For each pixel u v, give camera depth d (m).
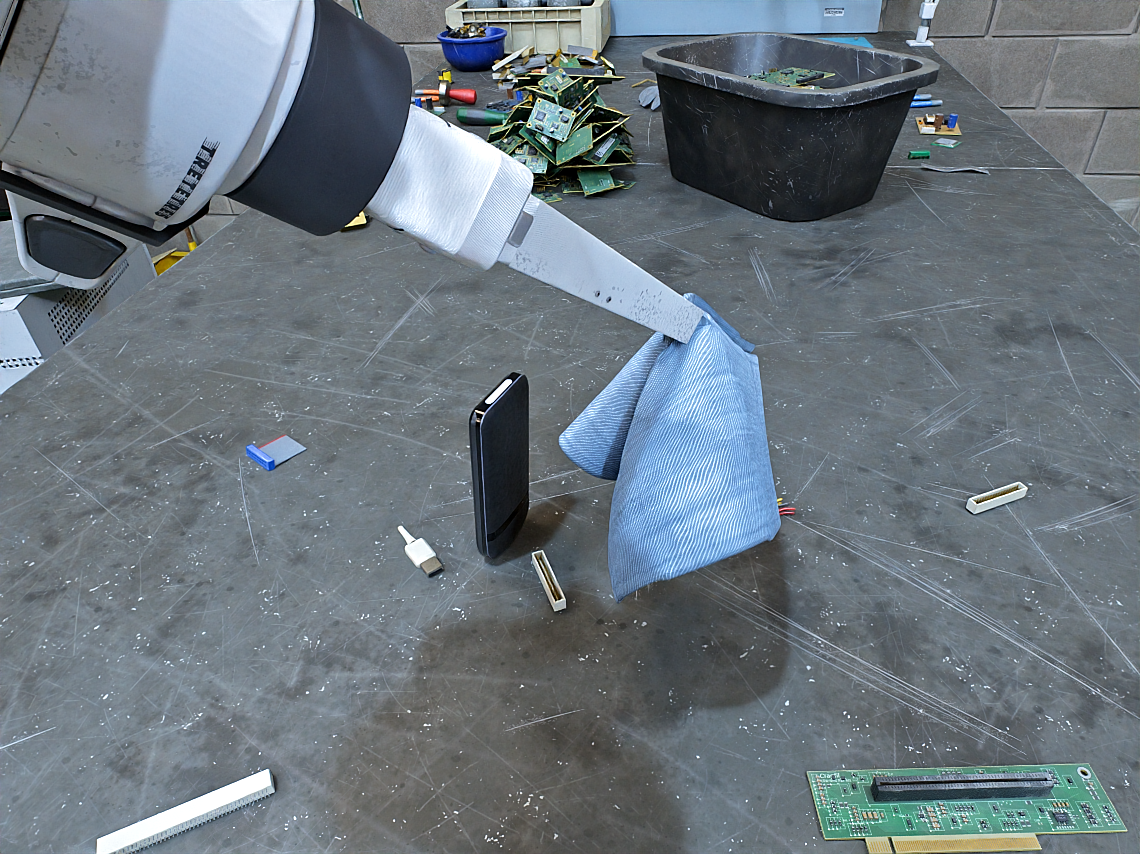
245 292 0.908
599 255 0.284
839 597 0.504
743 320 0.809
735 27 2.081
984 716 0.432
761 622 0.490
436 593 0.520
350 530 0.573
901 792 0.387
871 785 0.396
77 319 1.466
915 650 0.469
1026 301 0.820
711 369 0.352
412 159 0.208
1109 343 0.746
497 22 1.908
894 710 0.437
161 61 0.158
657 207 1.081
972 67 2.286
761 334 0.784
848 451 0.627
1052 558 0.525
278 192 0.204
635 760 0.418
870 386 0.701
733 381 0.366
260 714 0.450
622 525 0.368
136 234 0.198
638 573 0.356
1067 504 0.567
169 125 0.167
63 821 0.403
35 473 0.642
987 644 0.471
